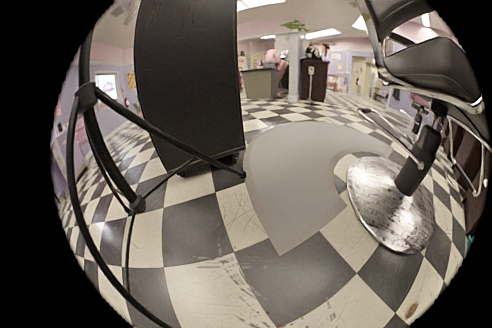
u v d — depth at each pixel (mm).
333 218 328
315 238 284
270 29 3439
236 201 399
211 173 515
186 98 320
